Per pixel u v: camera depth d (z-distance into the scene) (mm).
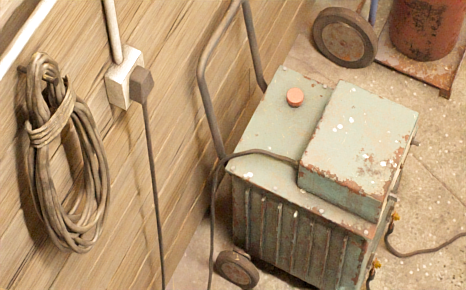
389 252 2867
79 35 1640
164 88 2149
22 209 1666
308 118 2501
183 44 2167
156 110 2154
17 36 1421
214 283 2820
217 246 2884
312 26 3334
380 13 3362
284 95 2542
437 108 3144
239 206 2563
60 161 1748
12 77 1468
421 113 3134
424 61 3168
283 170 2418
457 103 3154
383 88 3189
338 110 2378
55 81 1443
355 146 2321
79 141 1706
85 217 1803
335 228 2385
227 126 2786
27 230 1716
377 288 2806
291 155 2441
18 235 1688
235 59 2622
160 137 2242
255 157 2439
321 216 2351
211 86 2492
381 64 3242
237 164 2429
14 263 1713
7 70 1407
